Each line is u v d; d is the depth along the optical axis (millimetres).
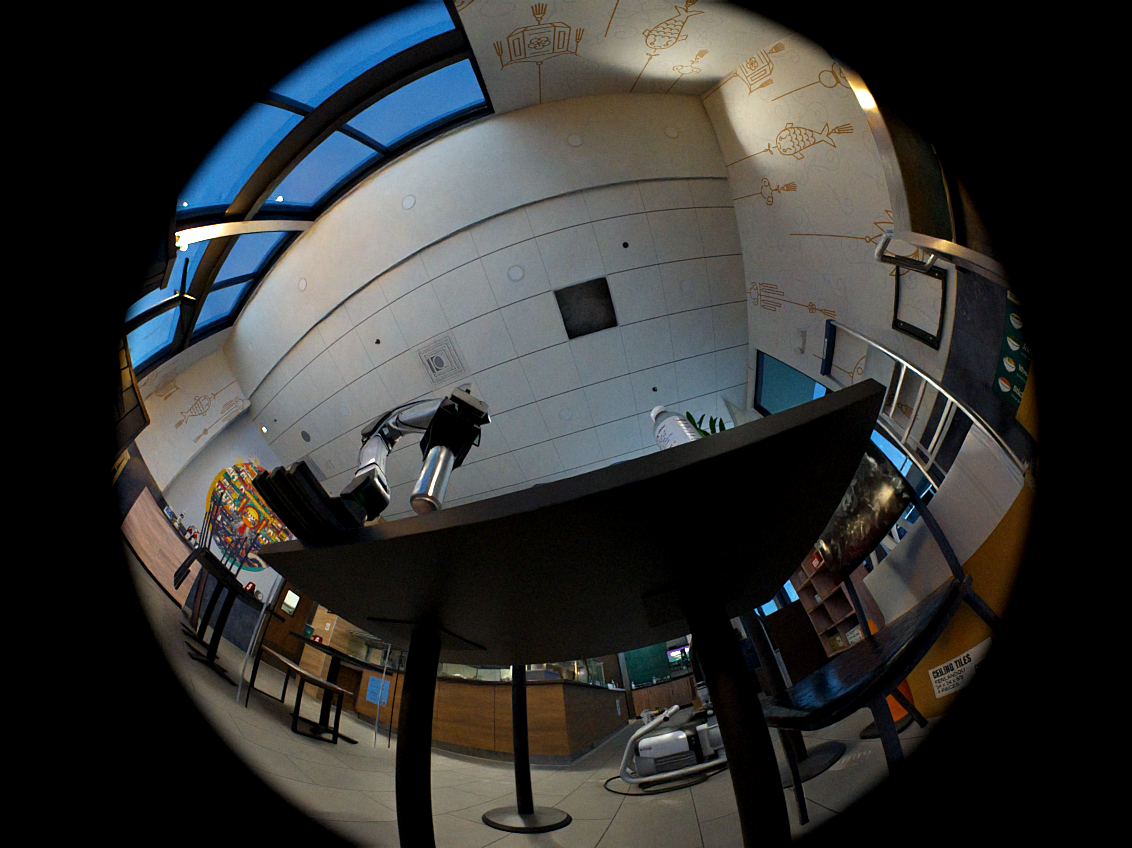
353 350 2597
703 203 2053
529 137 1543
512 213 2068
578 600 360
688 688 4395
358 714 1397
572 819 301
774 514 294
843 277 1226
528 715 1550
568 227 2210
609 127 1510
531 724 1472
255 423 2790
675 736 785
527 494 251
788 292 1970
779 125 752
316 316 2190
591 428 3606
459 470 3806
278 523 2942
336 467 3553
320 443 3255
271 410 2750
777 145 955
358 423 3169
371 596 348
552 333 2852
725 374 3303
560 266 2444
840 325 1408
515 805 404
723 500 257
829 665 288
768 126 854
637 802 394
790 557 410
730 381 3369
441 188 1747
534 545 265
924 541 240
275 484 230
